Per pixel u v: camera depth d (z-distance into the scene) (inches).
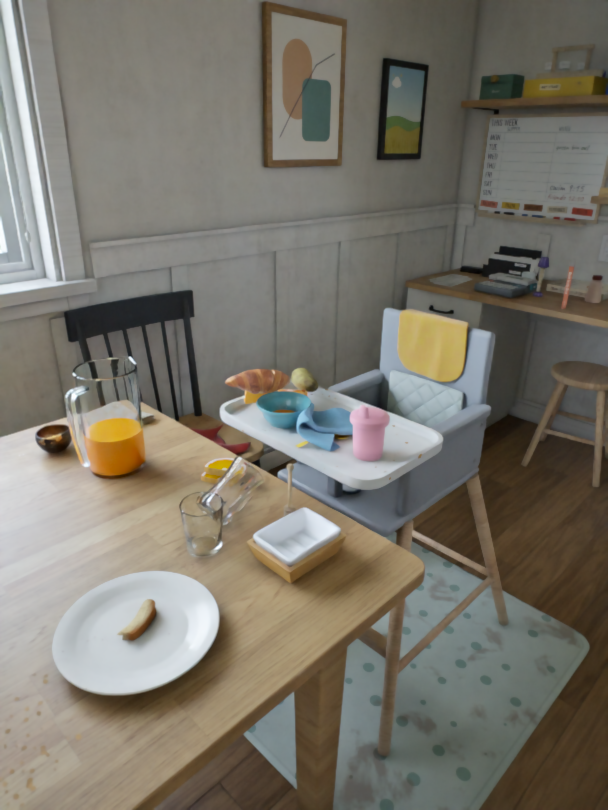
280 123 81.71
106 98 64.77
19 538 37.32
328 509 40.73
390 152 100.04
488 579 65.86
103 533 37.91
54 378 70.20
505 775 53.58
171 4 66.74
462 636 68.59
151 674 27.42
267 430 50.62
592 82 90.03
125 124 67.13
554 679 63.23
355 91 91.04
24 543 36.87
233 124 77.27
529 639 68.31
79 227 66.93
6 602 32.16
